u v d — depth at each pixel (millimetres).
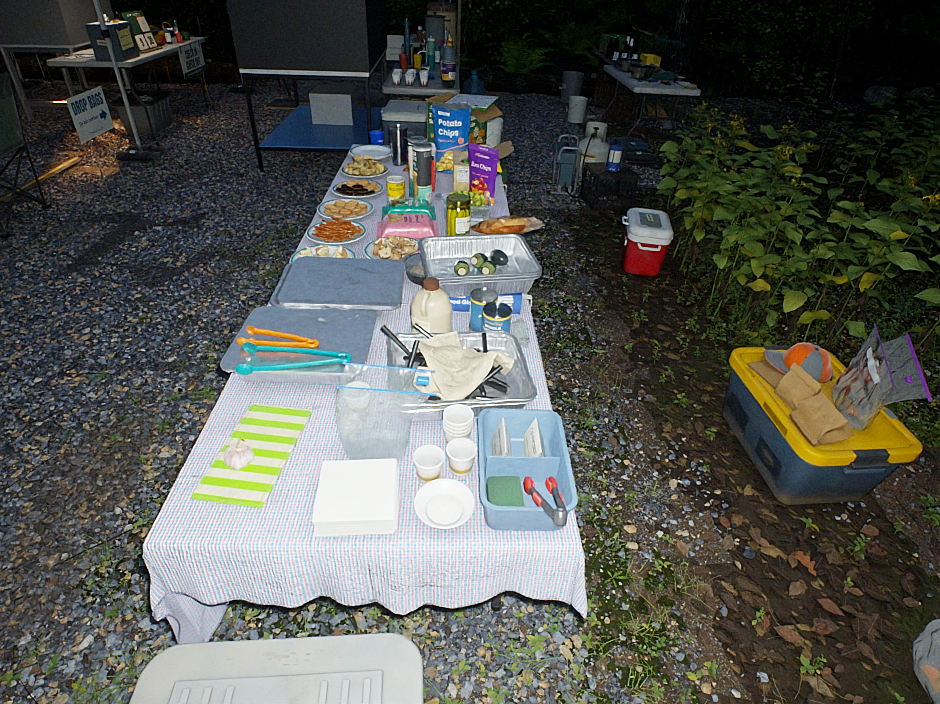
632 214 3388
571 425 2278
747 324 2809
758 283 2615
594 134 4645
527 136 5966
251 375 1252
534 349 1436
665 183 3512
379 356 1381
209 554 935
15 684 1386
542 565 980
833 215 2385
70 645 1469
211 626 1184
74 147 5044
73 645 1470
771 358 2130
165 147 4944
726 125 6891
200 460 1078
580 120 6539
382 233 1924
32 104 5592
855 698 1447
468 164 2292
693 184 2997
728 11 12359
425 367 1216
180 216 3835
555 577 999
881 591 1703
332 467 1028
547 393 1295
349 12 3981
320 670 892
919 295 2251
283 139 4714
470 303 1442
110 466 1988
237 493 1011
